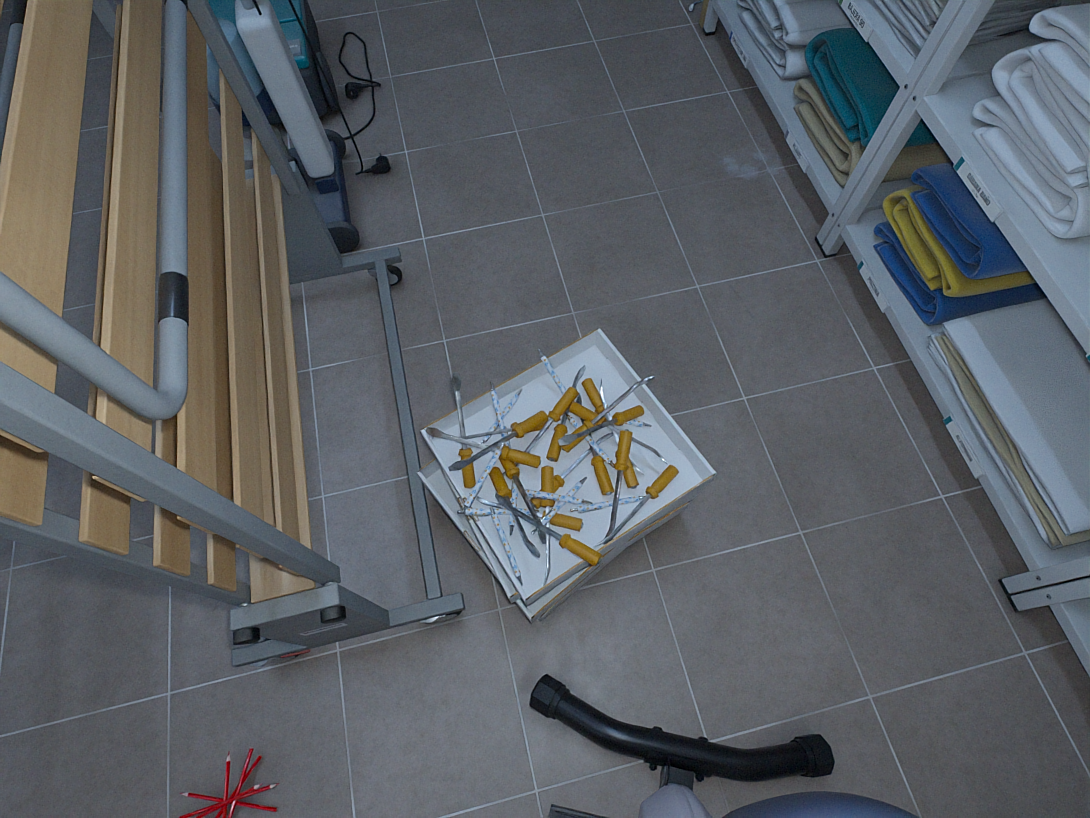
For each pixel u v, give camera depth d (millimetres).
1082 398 1185
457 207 1681
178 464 585
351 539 1308
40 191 465
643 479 1110
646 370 1466
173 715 1172
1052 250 1016
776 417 1412
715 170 1725
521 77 1892
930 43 1123
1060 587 1111
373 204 1690
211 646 1223
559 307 1543
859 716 1157
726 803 1103
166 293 542
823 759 1071
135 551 636
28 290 428
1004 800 1099
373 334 1517
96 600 1262
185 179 612
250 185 1179
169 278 549
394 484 1357
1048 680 1178
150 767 1137
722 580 1263
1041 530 1139
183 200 597
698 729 1152
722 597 1249
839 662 1196
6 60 674
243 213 919
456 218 1665
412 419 1314
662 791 999
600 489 1103
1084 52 916
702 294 1554
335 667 1204
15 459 496
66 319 1547
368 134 1800
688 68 1899
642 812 970
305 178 1614
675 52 1930
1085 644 1092
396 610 1137
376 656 1211
